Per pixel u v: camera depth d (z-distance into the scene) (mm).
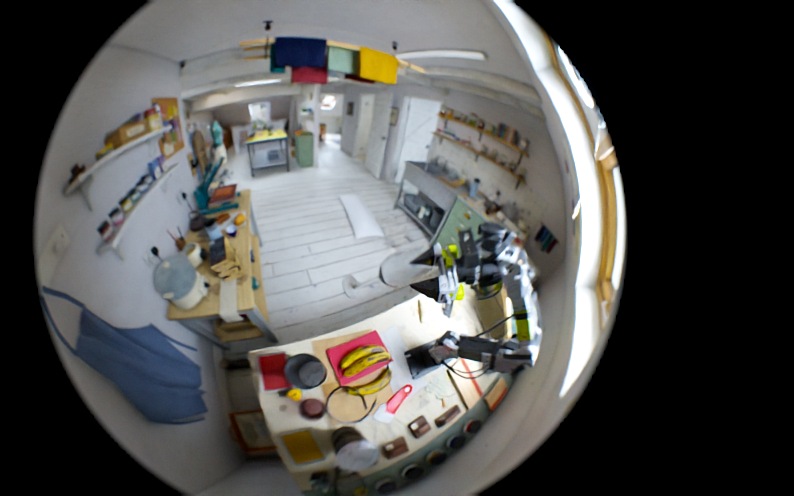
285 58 590
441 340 420
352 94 3946
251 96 3495
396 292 1714
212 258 759
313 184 3427
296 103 4665
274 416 345
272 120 6592
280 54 565
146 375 253
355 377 466
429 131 3018
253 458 426
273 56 622
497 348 245
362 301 1635
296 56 593
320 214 2665
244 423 598
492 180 1503
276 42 500
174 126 838
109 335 165
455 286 274
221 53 715
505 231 227
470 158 1728
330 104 6618
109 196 307
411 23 379
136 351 266
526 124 750
